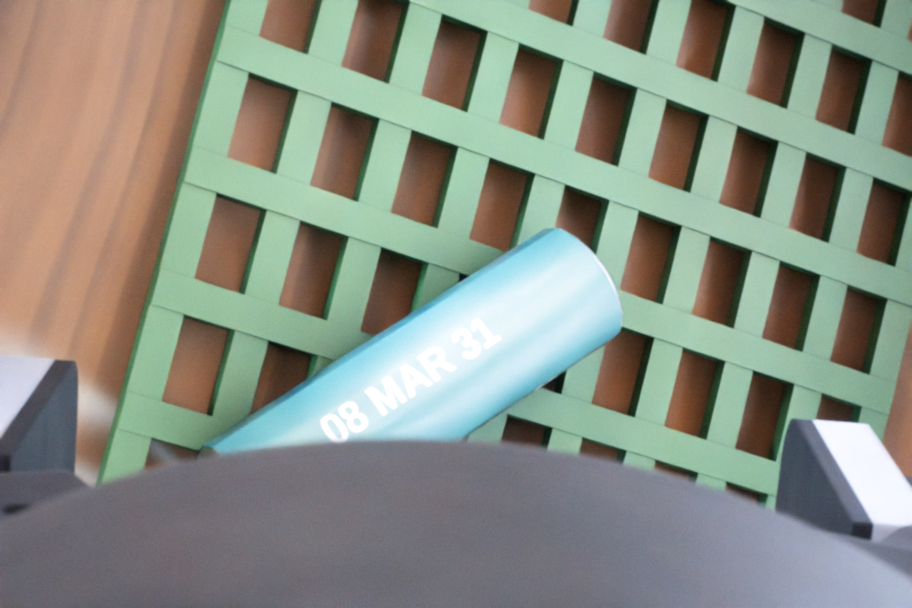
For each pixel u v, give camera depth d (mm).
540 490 91
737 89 300
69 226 271
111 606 80
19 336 268
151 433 269
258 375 275
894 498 198
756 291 301
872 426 308
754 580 86
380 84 280
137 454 269
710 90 298
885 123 309
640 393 295
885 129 315
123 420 268
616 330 280
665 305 296
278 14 280
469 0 285
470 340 270
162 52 275
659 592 81
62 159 270
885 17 309
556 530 86
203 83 277
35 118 269
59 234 270
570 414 291
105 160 272
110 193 273
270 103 280
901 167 310
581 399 291
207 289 272
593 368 292
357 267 279
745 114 300
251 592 79
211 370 278
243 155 279
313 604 77
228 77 273
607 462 97
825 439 215
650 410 295
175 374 276
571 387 291
